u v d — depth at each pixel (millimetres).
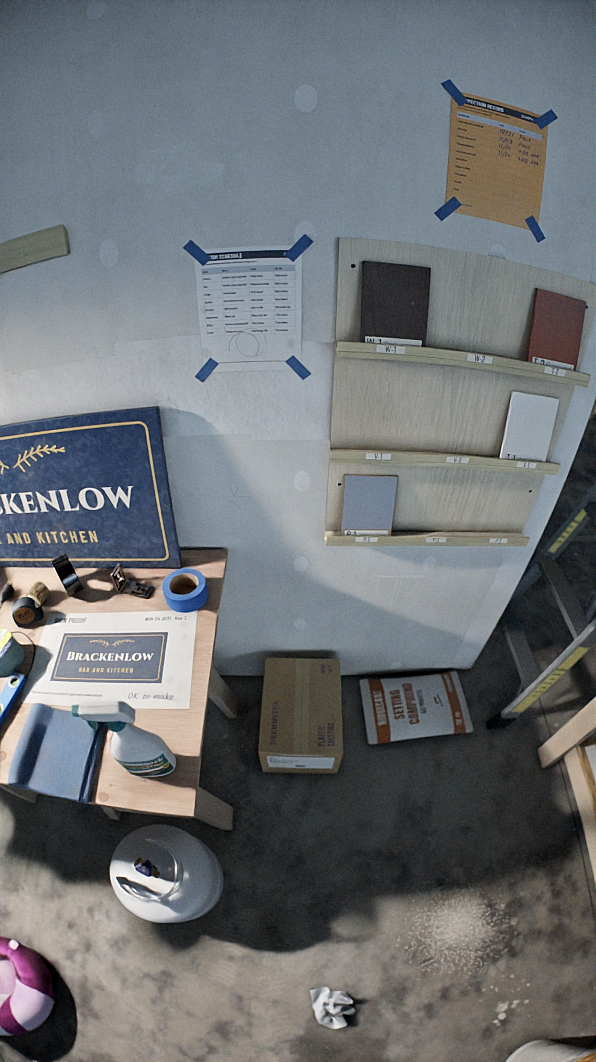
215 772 1439
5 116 392
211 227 649
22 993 635
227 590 1369
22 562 1140
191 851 953
